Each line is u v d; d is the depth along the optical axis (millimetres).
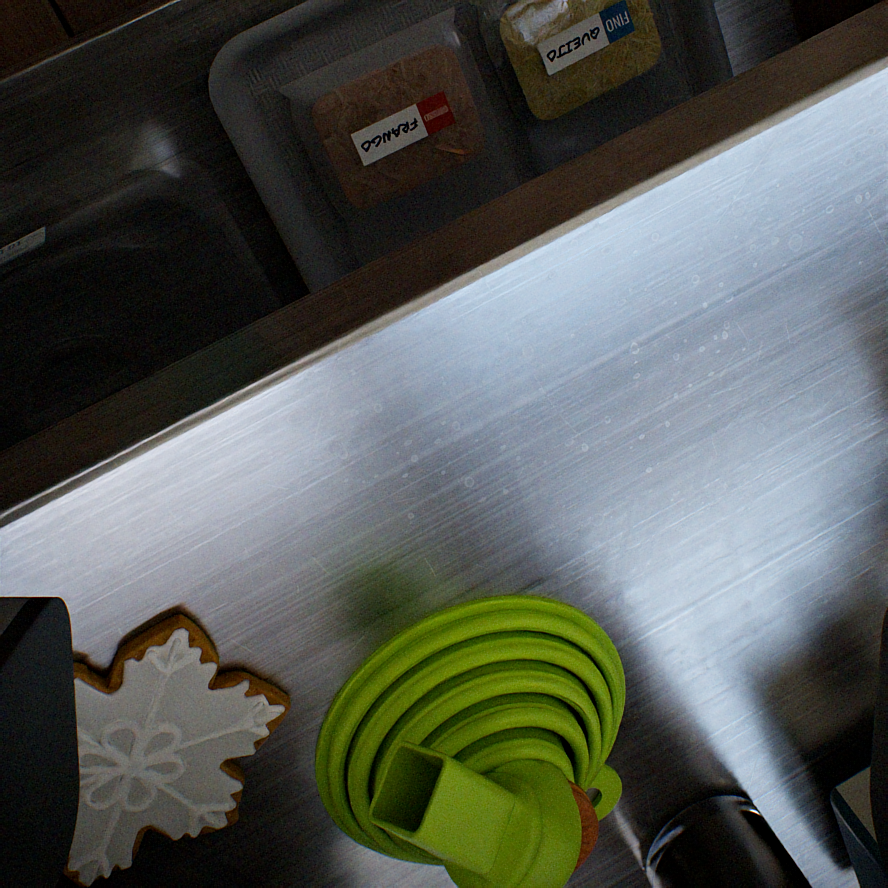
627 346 391
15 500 346
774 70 401
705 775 488
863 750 516
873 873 484
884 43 389
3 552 346
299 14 925
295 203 997
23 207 936
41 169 929
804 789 513
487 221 385
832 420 434
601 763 441
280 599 385
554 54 992
